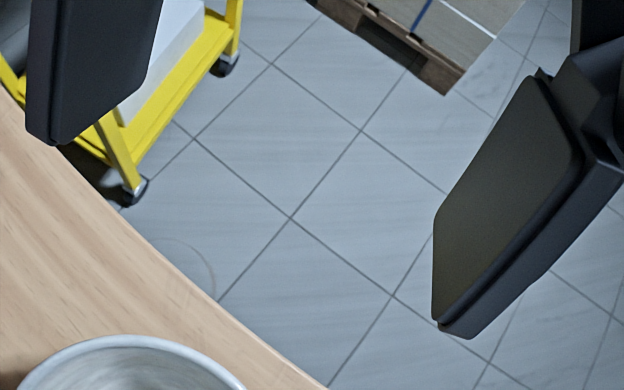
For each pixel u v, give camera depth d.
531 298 0.958
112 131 0.674
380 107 1.217
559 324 0.922
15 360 0.204
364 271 0.967
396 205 1.067
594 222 1.092
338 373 0.832
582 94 0.056
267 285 0.925
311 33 1.325
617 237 1.070
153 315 0.235
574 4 0.066
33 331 0.216
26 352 0.209
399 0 1.151
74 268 0.242
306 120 1.166
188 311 0.239
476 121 1.233
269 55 1.263
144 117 0.874
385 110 1.214
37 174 0.270
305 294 0.924
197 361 0.169
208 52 0.985
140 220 0.965
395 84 1.268
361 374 0.834
